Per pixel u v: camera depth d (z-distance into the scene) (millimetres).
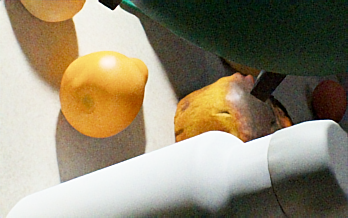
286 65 89
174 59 588
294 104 833
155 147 500
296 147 247
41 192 344
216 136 286
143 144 487
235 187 258
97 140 439
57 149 400
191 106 528
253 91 121
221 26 83
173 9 85
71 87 393
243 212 255
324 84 882
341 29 78
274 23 79
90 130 395
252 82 544
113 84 387
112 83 387
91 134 400
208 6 80
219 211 255
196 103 526
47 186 380
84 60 401
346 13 75
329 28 78
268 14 77
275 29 80
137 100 401
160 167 279
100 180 305
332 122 261
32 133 386
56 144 401
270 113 522
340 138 261
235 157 269
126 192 282
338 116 860
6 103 377
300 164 242
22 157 371
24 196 361
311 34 80
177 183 265
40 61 420
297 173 241
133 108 399
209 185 259
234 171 262
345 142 265
